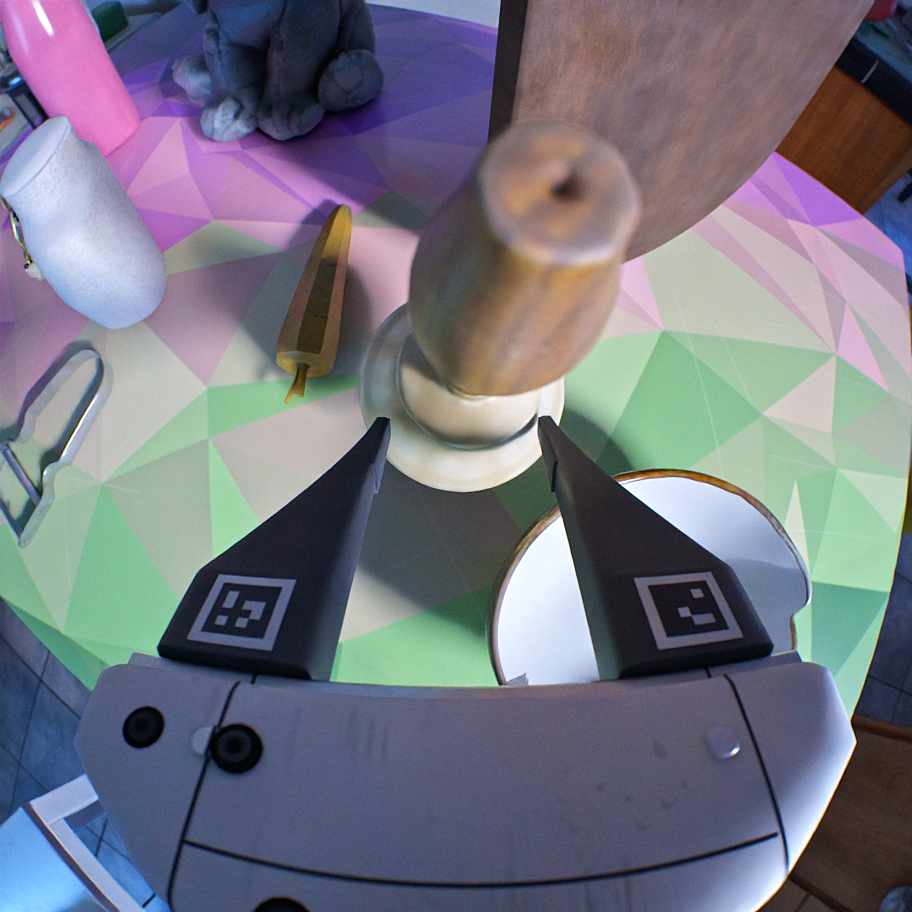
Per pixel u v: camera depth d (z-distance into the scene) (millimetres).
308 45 236
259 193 283
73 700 875
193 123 305
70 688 882
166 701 62
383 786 53
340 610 98
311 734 60
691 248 285
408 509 235
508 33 95
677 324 268
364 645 218
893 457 254
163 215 278
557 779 53
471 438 136
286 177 287
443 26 350
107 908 235
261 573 93
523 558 178
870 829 469
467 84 320
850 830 513
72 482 230
